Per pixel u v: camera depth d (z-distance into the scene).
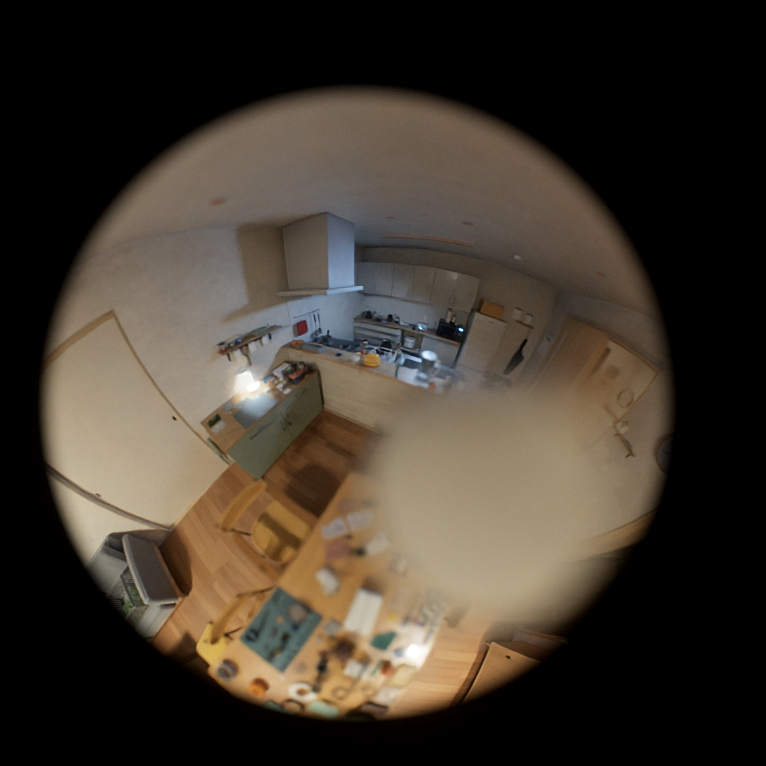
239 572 0.860
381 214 0.912
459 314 2.535
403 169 0.321
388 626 0.380
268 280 1.347
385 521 0.118
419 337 3.234
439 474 0.097
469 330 2.190
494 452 0.082
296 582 0.541
